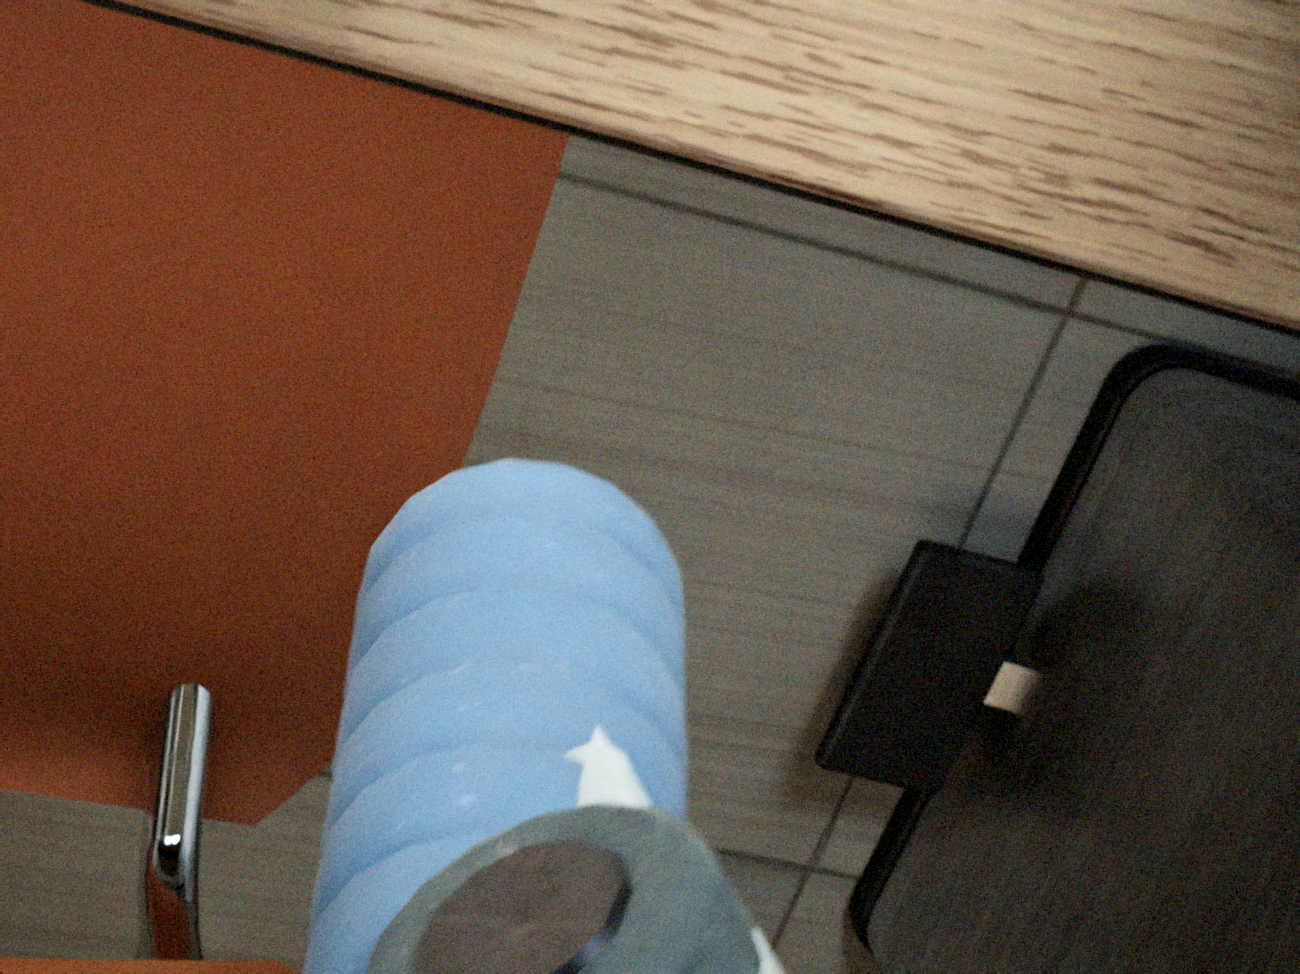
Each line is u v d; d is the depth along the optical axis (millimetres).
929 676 1396
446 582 142
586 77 475
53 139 780
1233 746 1238
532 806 126
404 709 134
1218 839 1232
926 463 1400
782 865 1487
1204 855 1239
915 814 1464
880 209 495
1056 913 1330
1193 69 493
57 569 835
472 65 470
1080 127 494
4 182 784
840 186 491
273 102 784
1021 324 1377
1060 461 1412
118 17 767
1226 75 495
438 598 140
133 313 807
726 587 1409
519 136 797
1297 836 1184
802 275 1345
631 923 112
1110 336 1388
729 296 1343
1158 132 497
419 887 120
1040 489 1417
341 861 128
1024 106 491
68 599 840
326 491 838
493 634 136
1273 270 513
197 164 790
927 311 1365
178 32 772
